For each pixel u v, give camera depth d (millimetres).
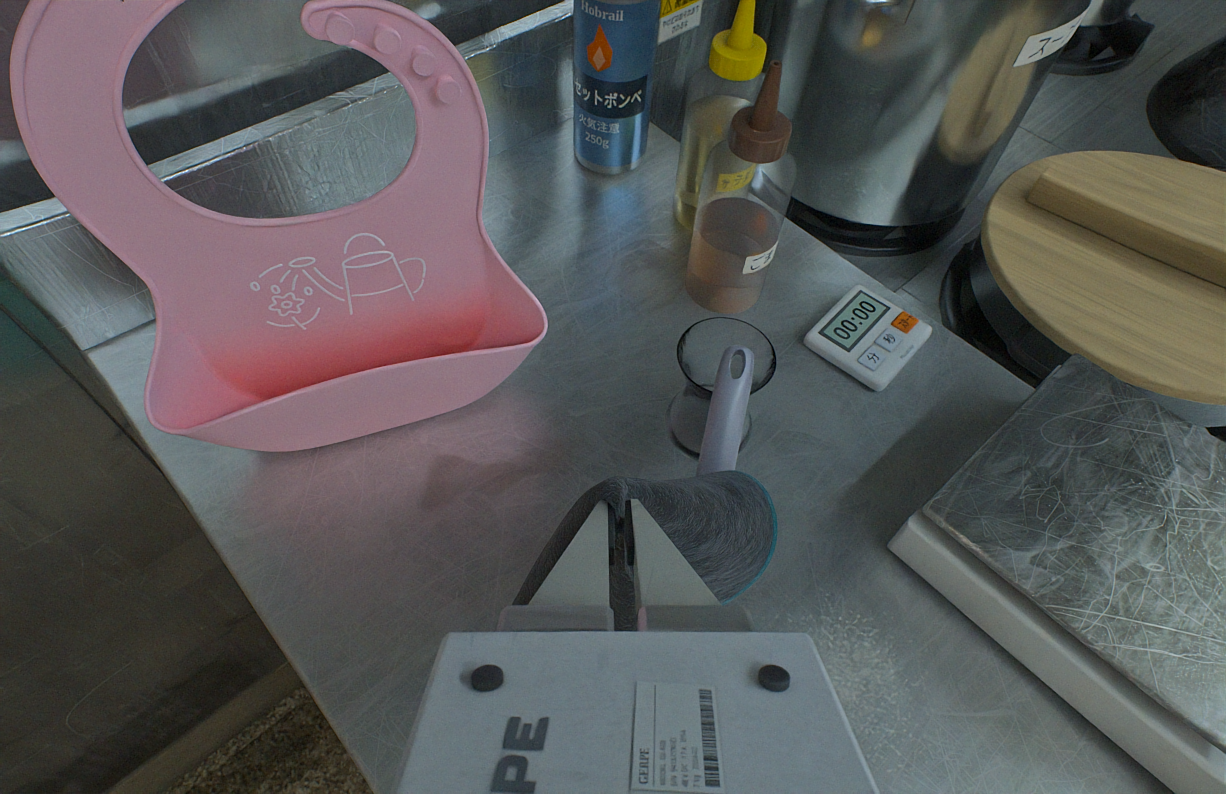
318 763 1111
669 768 125
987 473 444
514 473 496
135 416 506
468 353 459
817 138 746
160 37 480
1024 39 637
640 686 144
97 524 693
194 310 428
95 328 527
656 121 827
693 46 790
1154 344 639
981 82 662
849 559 474
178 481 480
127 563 750
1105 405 477
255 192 542
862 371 544
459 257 466
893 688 431
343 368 507
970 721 423
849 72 682
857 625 450
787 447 519
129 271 517
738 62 524
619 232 634
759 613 451
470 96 385
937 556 439
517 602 285
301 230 411
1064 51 1106
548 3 666
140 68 484
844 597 460
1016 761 414
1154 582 411
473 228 451
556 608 177
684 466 506
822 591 461
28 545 661
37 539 662
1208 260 672
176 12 478
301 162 551
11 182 480
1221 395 613
